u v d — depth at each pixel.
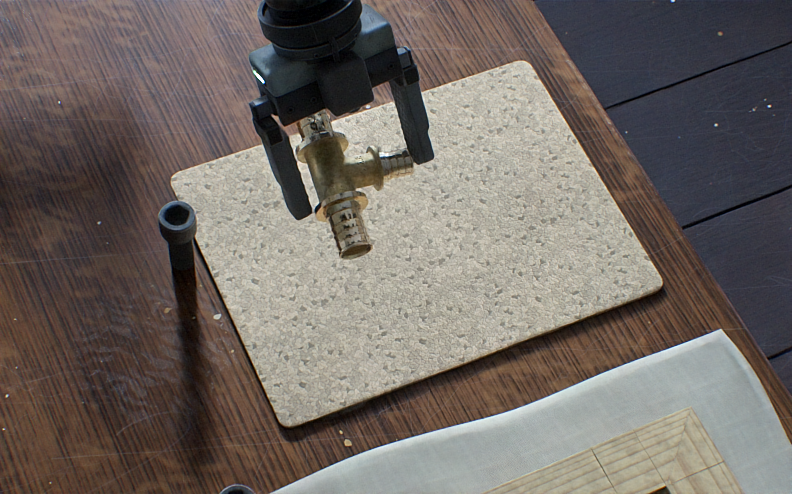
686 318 1.121
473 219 1.151
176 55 1.218
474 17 1.250
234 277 1.118
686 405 1.086
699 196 2.248
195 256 1.129
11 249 1.126
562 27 2.391
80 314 1.102
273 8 0.939
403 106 1.004
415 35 1.238
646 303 1.126
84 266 1.121
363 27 0.962
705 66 2.366
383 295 1.116
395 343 1.097
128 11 1.238
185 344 1.094
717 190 2.255
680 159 2.279
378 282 1.121
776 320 2.152
